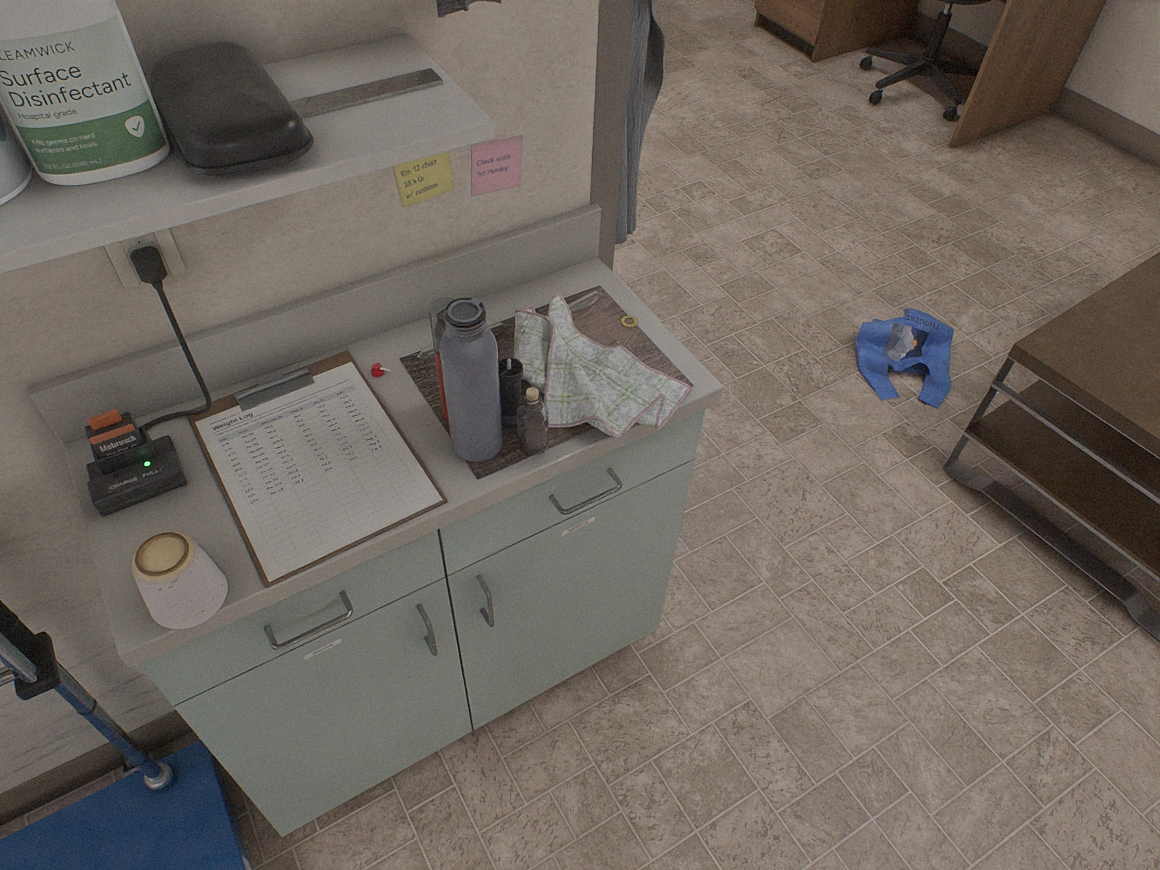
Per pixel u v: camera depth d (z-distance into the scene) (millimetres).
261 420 1090
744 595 1911
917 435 2243
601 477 1200
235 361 1112
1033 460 1983
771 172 3064
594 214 1273
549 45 1059
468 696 1471
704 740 1692
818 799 1623
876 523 2052
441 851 1546
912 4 3713
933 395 2337
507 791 1617
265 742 1209
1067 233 2859
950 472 2152
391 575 1089
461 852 1545
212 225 988
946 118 3322
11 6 631
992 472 2166
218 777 1552
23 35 644
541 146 1158
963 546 2014
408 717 1401
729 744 1688
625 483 1248
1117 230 2876
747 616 1876
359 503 1008
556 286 1290
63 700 1419
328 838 1555
